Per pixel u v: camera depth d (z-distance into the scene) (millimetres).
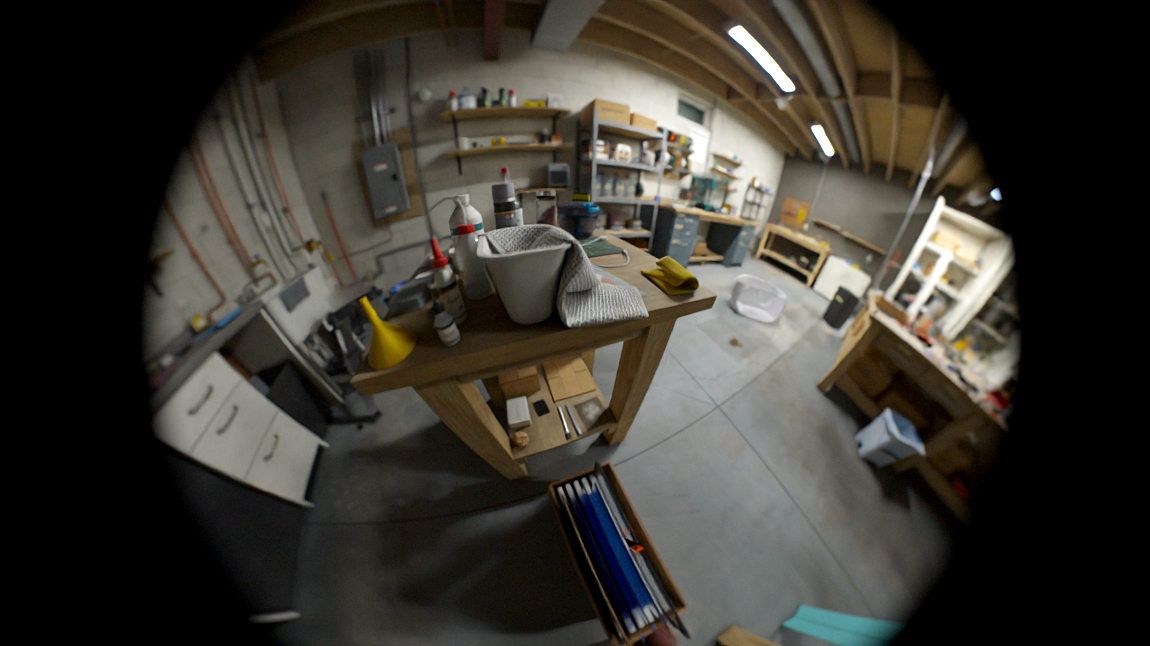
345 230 1310
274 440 357
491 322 312
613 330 340
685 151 2100
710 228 3158
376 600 252
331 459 643
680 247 2376
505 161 1671
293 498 331
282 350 557
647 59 1144
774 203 3346
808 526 462
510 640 278
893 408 553
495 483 776
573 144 1779
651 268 500
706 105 1803
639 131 1531
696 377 1284
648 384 648
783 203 3144
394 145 1068
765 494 655
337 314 656
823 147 1607
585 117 1510
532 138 1611
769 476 720
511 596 414
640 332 473
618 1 542
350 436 787
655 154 2006
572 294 367
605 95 1489
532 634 306
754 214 3401
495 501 712
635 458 895
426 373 248
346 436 778
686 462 858
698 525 617
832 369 989
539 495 754
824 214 2387
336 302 712
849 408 906
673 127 1904
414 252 1829
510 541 587
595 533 484
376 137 954
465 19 545
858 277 1909
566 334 305
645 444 950
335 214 1166
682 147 1956
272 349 514
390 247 1666
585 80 1332
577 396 867
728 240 2900
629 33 921
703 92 1614
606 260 530
